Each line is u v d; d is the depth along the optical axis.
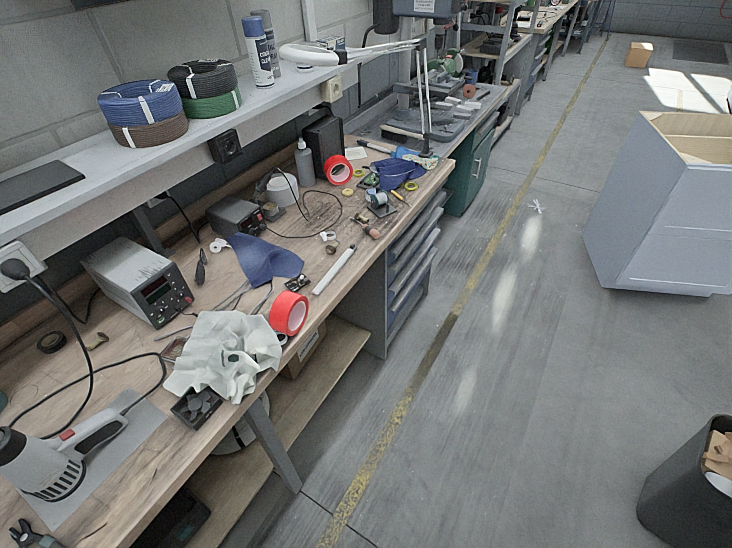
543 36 3.853
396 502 1.498
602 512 1.451
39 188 0.802
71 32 0.911
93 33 0.949
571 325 2.098
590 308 2.181
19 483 0.660
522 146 3.661
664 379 1.844
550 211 2.877
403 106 2.073
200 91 1.027
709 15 6.012
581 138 3.748
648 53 5.138
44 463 0.676
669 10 6.215
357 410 1.779
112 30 0.982
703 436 1.184
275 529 1.444
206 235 1.333
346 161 1.487
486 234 2.700
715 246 1.865
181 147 0.965
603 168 3.316
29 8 0.833
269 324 1.035
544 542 1.388
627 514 1.443
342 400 1.818
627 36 6.515
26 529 0.691
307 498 1.518
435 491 1.522
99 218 0.890
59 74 0.919
